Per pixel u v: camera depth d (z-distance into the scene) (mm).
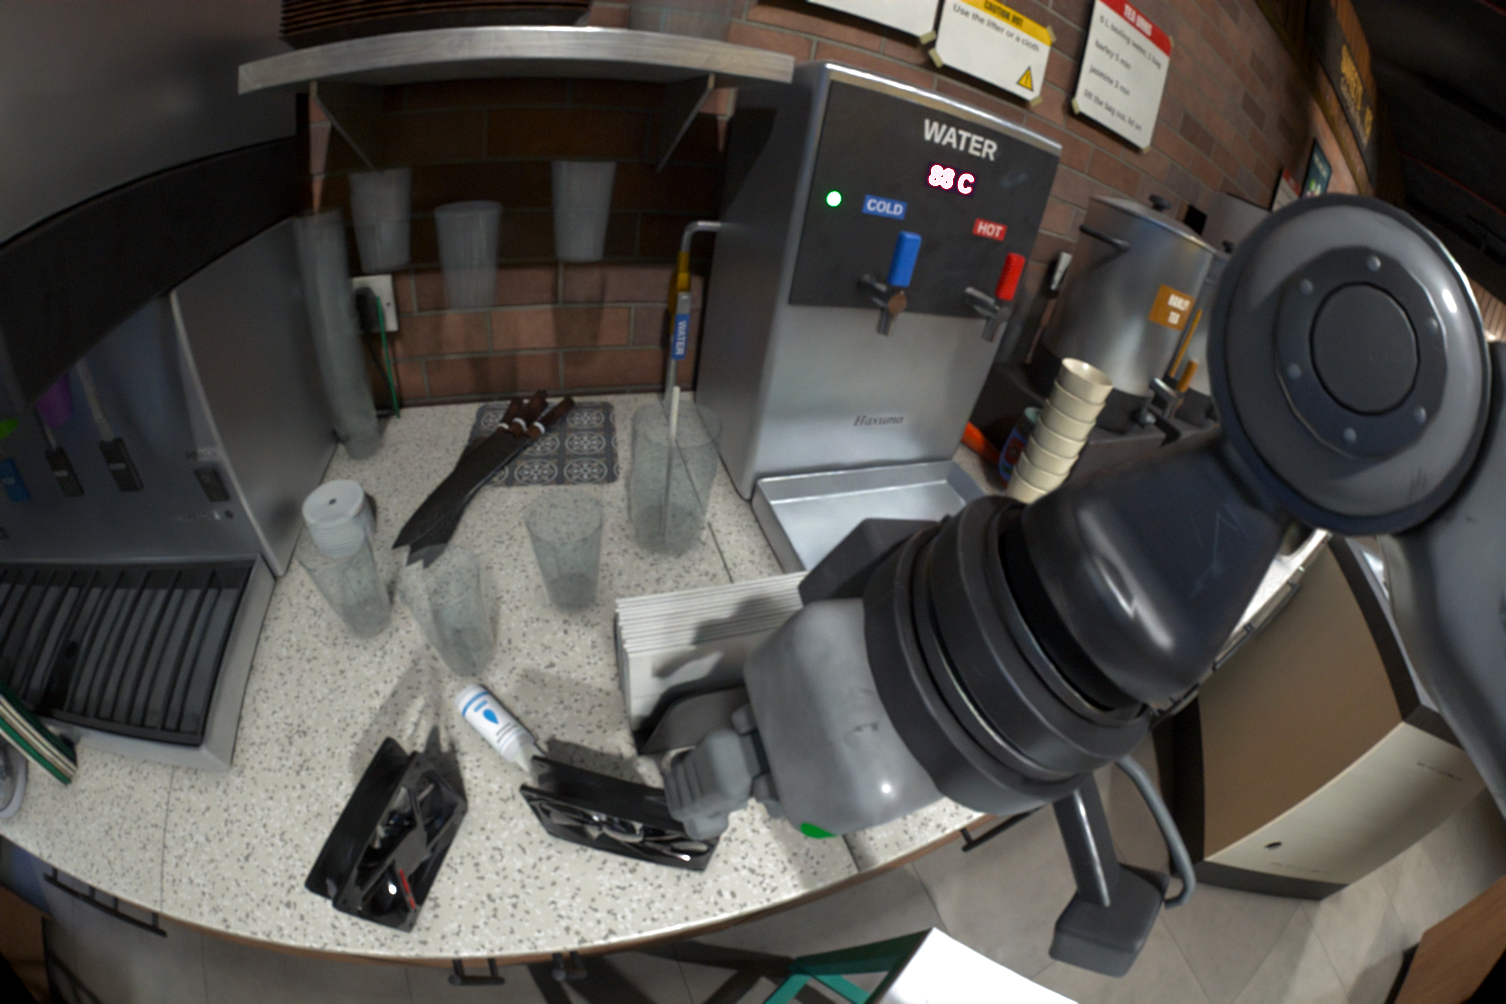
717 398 738
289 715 325
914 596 97
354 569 477
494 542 555
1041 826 1099
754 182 556
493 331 744
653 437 774
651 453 741
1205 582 58
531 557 549
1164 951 710
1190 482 61
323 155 493
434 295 676
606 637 484
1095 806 86
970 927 873
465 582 502
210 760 239
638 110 623
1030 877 974
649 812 257
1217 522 57
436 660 421
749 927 869
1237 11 679
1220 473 57
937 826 364
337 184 525
